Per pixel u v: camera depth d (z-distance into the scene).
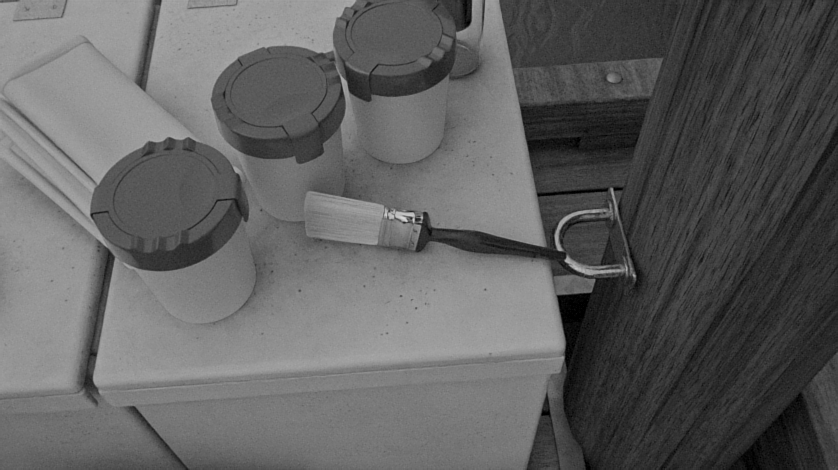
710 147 0.539
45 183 0.716
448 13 0.684
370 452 0.877
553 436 1.058
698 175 0.564
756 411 0.782
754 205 0.537
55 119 0.715
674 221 0.616
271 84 0.641
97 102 0.739
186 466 0.881
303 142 0.616
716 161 0.539
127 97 0.743
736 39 0.474
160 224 0.564
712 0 0.487
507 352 0.641
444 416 0.802
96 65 0.754
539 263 0.685
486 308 0.662
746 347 0.670
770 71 0.462
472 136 0.772
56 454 0.817
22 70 0.736
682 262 0.634
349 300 0.670
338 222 0.665
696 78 0.526
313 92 0.634
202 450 0.836
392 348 0.643
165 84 0.828
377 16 0.685
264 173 0.657
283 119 0.621
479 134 0.773
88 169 0.700
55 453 0.814
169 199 0.576
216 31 0.873
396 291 0.674
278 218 0.720
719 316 0.649
